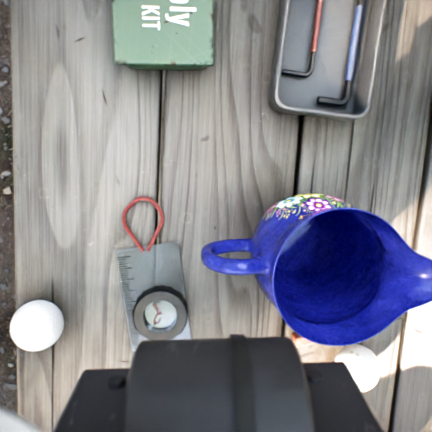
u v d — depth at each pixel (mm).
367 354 366
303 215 270
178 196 356
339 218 346
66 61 328
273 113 354
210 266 276
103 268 358
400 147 372
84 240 352
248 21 340
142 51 306
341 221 346
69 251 352
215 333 380
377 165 372
